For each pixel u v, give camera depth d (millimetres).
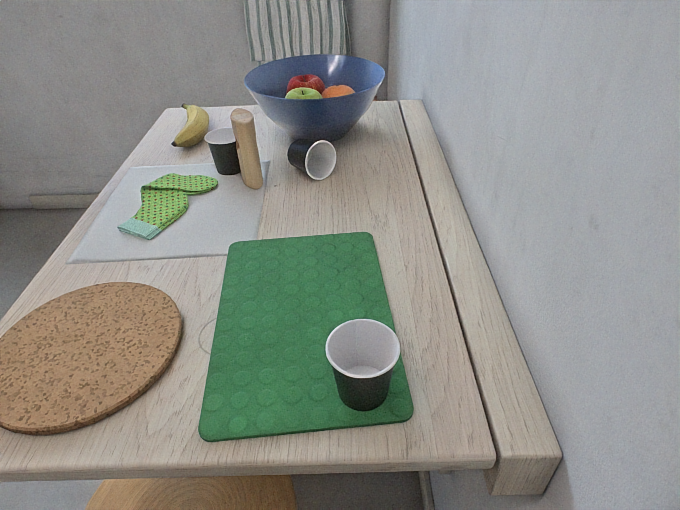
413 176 728
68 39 1658
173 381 435
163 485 655
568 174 349
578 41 328
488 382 424
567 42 344
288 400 410
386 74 1749
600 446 315
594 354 319
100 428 399
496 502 550
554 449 372
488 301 506
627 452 284
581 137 328
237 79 1754
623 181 280
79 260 585
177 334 468
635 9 264
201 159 798
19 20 1617
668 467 247
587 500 334
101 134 1886
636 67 264
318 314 492
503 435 383
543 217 395
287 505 629
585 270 328
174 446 384
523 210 440
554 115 369
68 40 1660
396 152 795
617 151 285
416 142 824
